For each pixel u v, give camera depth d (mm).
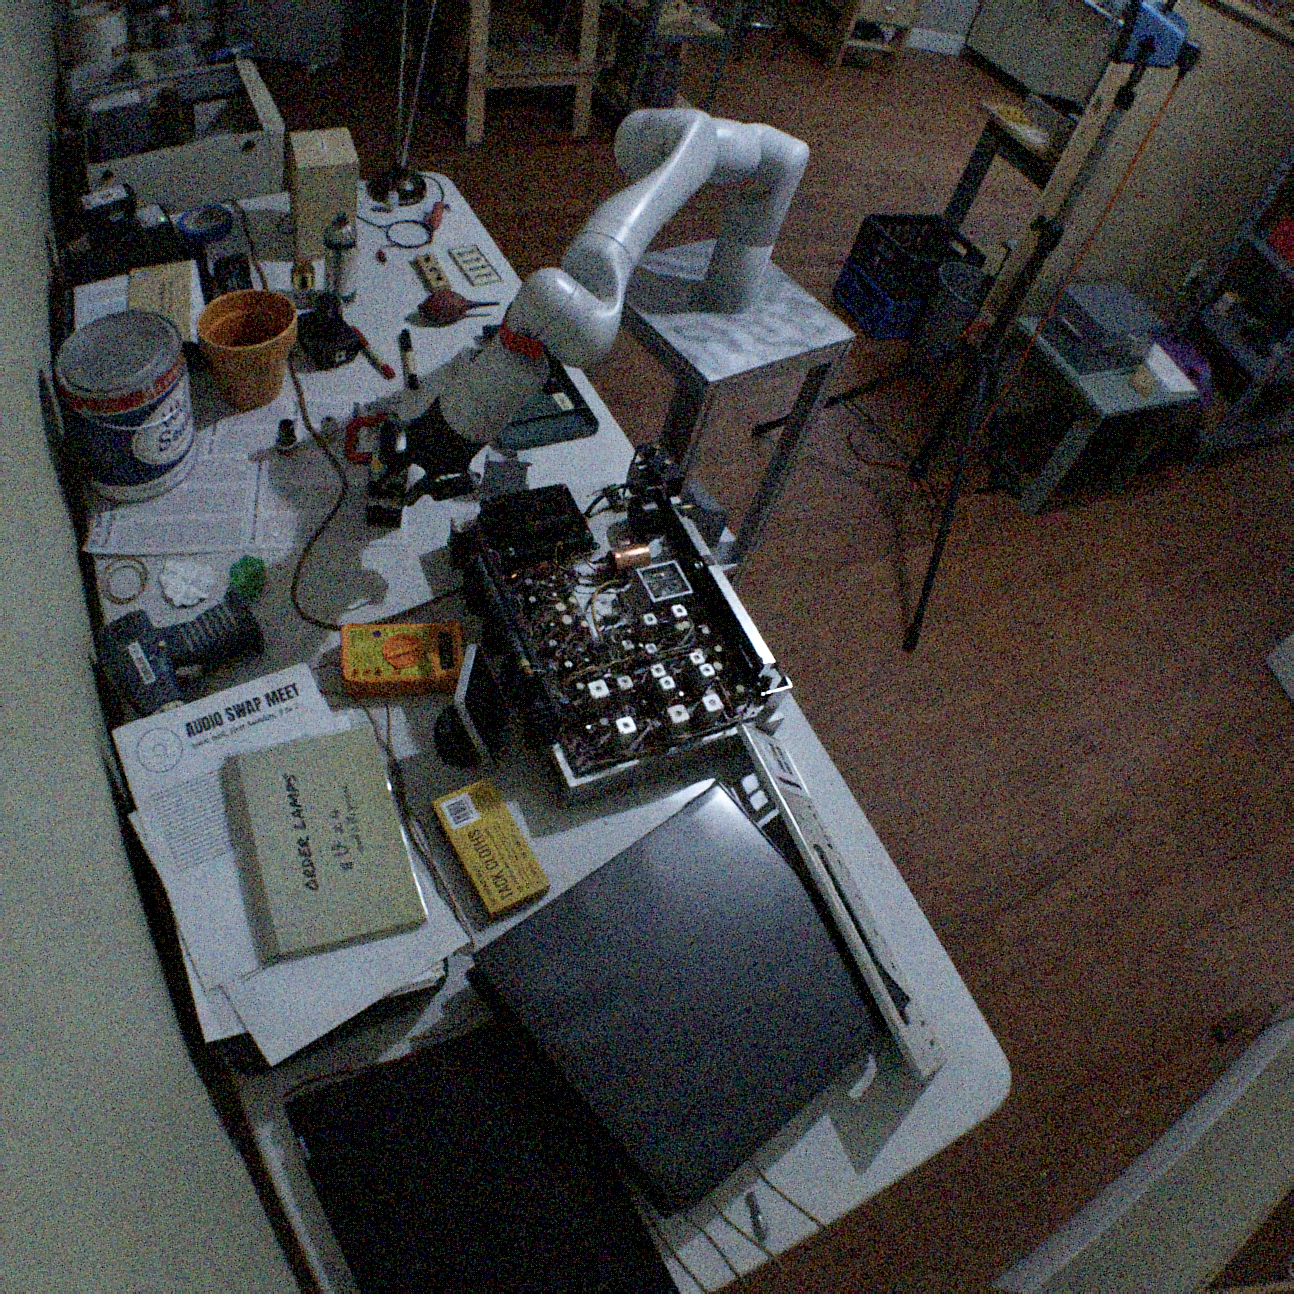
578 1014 838
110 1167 376
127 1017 562
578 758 1003
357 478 1220
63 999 422
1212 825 2189
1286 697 2533
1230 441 2977
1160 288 2637
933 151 4067
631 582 1148
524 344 876
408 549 1176
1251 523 2989
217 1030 747
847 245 3274
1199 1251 1091
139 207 1396
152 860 810
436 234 1557
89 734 815
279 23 3214
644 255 1595
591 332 862
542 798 1038
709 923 918
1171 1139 1641
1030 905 1952
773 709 1096
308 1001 780
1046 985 1854
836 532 2417
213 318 1188
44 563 790
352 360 1334
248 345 1257
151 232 1372
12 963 358
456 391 949
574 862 1006
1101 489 2823
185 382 1079
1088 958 1909
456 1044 851
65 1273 257
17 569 644
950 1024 990
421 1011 886
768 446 2538
